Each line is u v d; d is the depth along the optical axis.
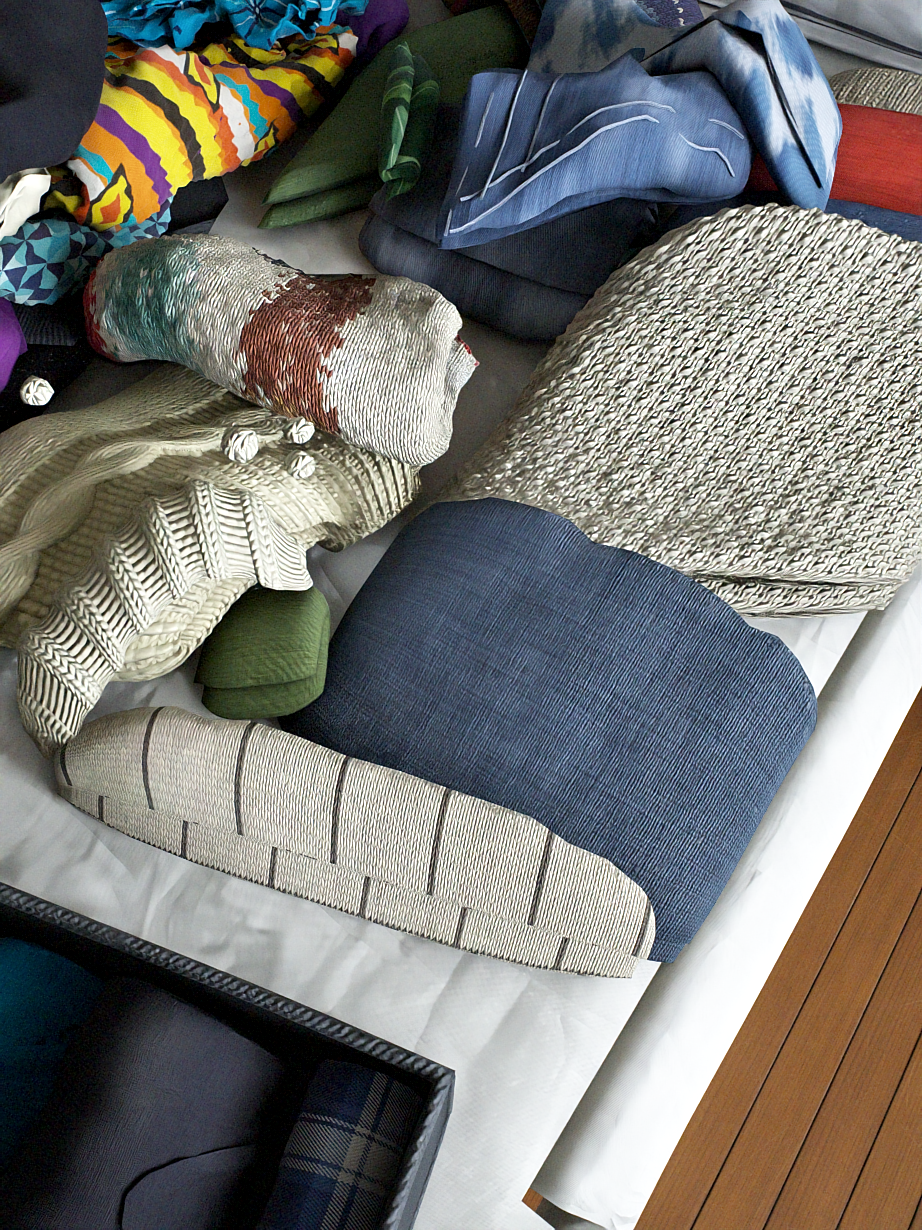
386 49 0.893
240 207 0.835
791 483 0.620
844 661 0.627
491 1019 0.496
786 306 0.633
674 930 0.501
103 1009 0.384
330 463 0.609
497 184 0.666
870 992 1.103
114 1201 0.343
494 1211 0.452
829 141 0.715
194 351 0.569
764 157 0.710
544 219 0.693
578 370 0.643
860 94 0.873
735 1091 1.047
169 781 0.498
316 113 0.888
